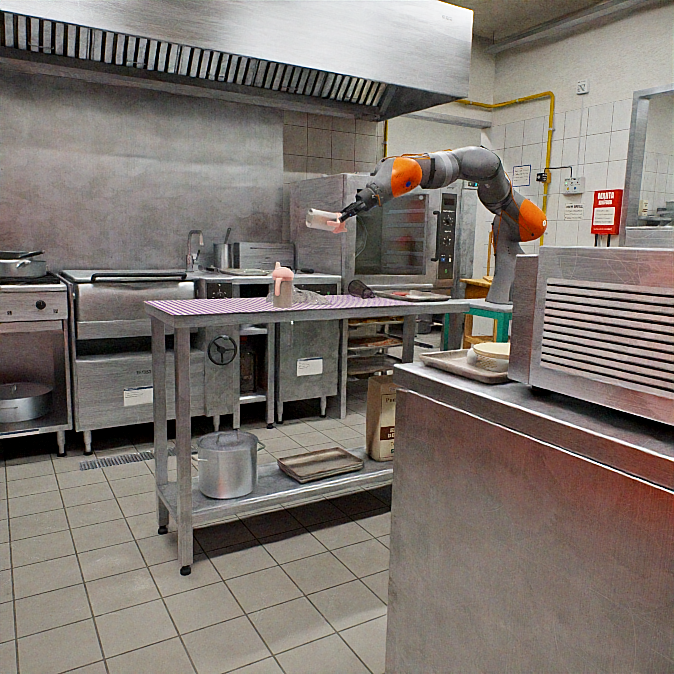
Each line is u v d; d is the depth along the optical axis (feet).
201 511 6.530
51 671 4.986
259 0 9.502
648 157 20.333
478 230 17.253
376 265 14.220
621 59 13.105
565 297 2.906
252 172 13.256
